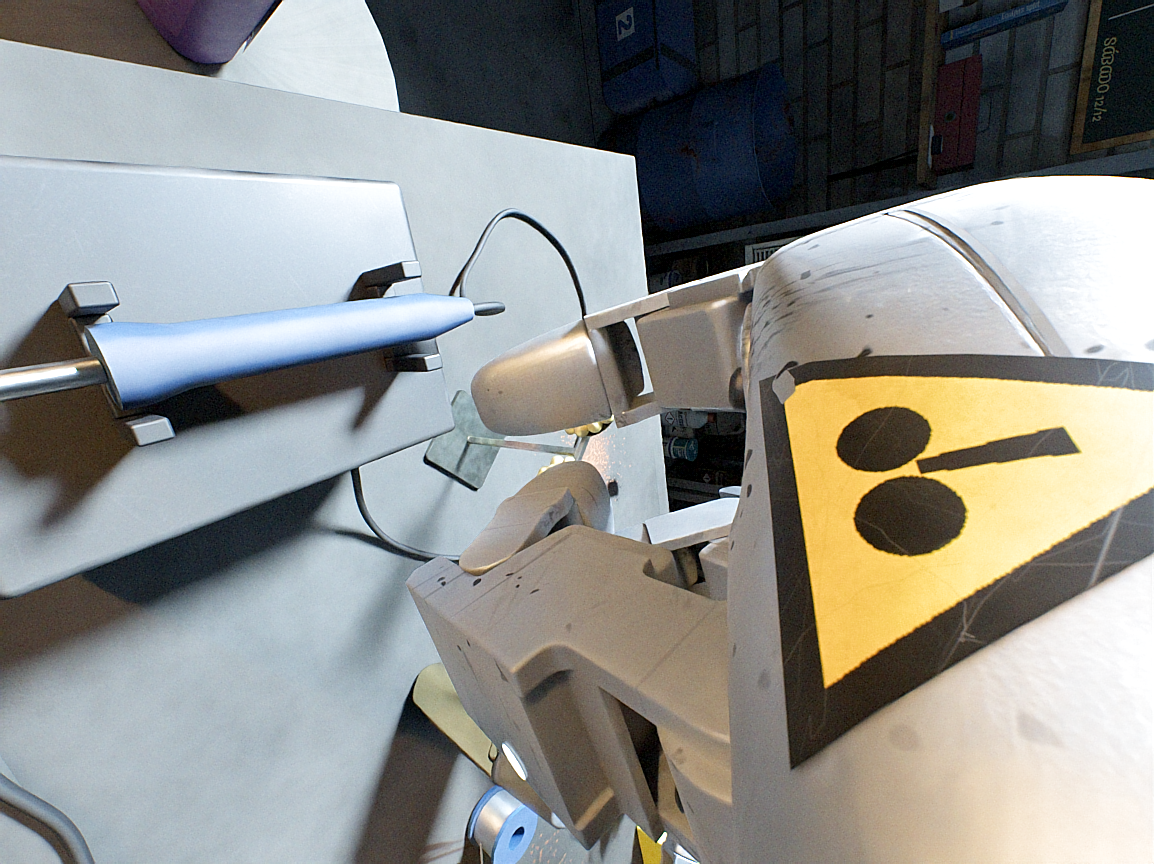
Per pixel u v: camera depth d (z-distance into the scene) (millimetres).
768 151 1687
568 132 1595
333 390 183
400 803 308
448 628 62
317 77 450
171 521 148
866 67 1485
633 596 53
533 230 356
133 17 352
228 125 211
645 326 97
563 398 107
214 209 150
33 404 125
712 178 1479
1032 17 1199
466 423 320
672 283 1763
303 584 251
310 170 237
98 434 134
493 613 58
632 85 1629
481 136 314
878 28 1439
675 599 50
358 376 190
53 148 172
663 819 52
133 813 205
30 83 167
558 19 1517
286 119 228
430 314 180
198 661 219
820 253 50
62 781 187
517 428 112
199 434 152
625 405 109
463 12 1254
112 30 344
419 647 310
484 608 60
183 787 218
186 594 213
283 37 426
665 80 1570
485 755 253
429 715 289
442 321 185
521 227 347
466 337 318
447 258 302
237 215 155
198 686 219
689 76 1680
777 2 1570
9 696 175
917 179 1239
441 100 1227
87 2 334
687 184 1531
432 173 289
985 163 1390
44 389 111
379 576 284
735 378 59
